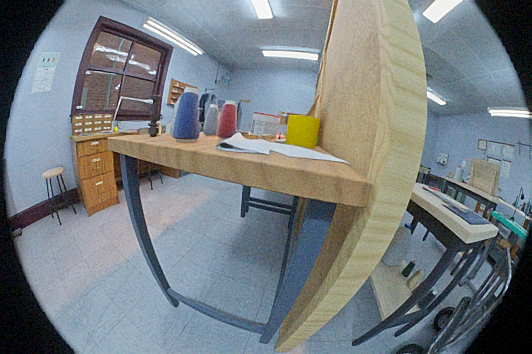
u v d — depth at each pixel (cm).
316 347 37.2
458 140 189.5
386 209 15.9
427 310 21.8
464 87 87.8
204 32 191.7
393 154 14.4
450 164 224.7
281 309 28.6
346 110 41.9
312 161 24.0
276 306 28.6
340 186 16.7
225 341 38.5
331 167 21.2
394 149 14.2
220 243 110.4
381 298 40.0
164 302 48.7
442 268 17.5
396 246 57.8
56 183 48.7
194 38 208.0
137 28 93.9
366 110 26.3
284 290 26.4
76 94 56.8
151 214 121.2
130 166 31.1
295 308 45.8
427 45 83.2
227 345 36.5
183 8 112.4
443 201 33.1
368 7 16.1
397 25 9.4
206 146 24.7
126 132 112.0
